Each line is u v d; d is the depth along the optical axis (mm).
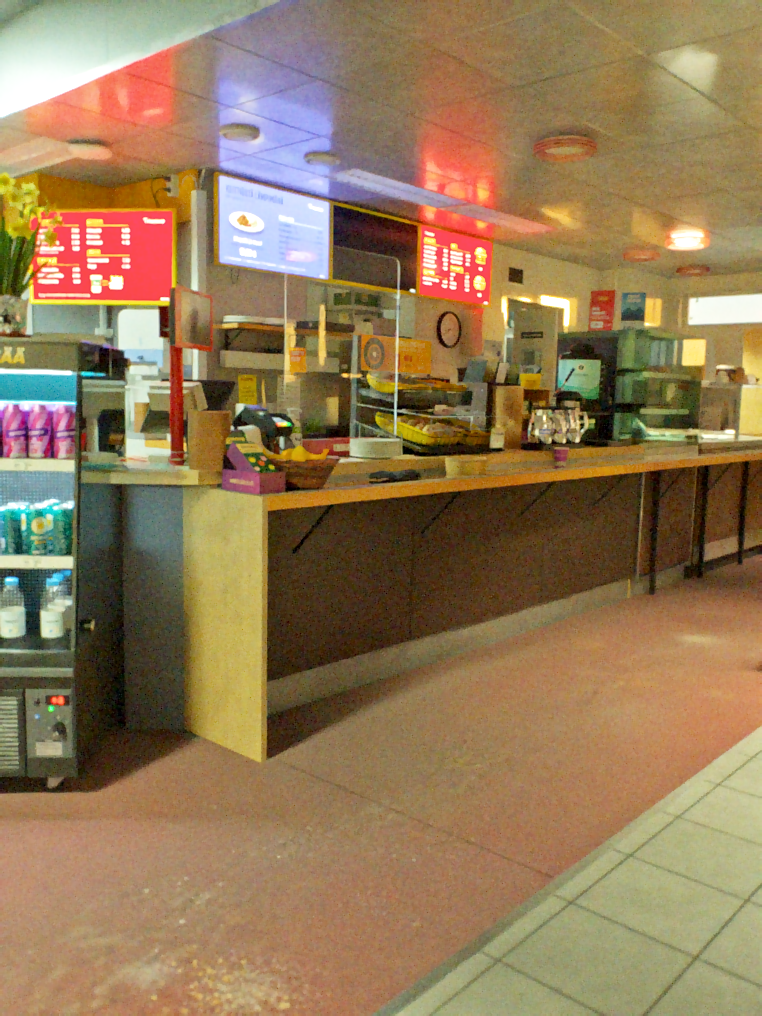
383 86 3902
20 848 2280
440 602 3934
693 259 8374
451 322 7394
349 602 3490
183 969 1816
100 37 3808
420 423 4037
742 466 6467
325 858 2265
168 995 1737
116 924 1964
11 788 2622
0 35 4378
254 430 3093
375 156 5039
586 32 3284
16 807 2504
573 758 2934
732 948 1927
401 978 1803
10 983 1762
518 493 4315
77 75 3950
